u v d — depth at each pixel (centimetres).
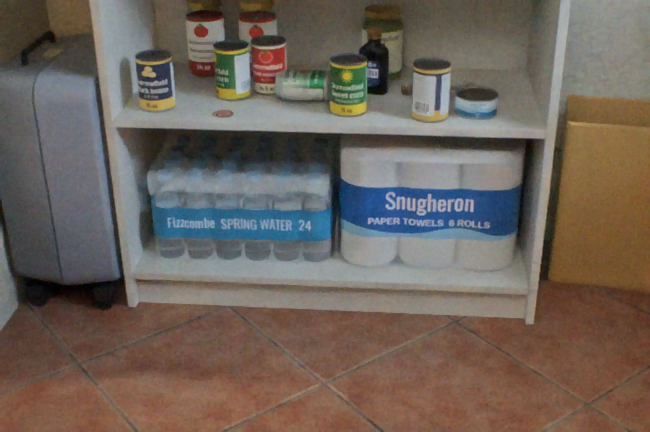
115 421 170.1
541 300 206.3
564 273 211.5
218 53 189.7
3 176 188.8
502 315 199.9
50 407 173.8
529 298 194.8
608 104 209.3
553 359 186.3
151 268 202.5
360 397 175.9
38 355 188.8
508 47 208.8
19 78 181.0
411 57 211.9
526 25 206.1
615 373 182.0
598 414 170.8
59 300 207.7
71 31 218.5
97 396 176.7
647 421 168.9
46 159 185.1
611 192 200.1
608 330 195.4
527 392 176.9
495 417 170.3
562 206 204.1
